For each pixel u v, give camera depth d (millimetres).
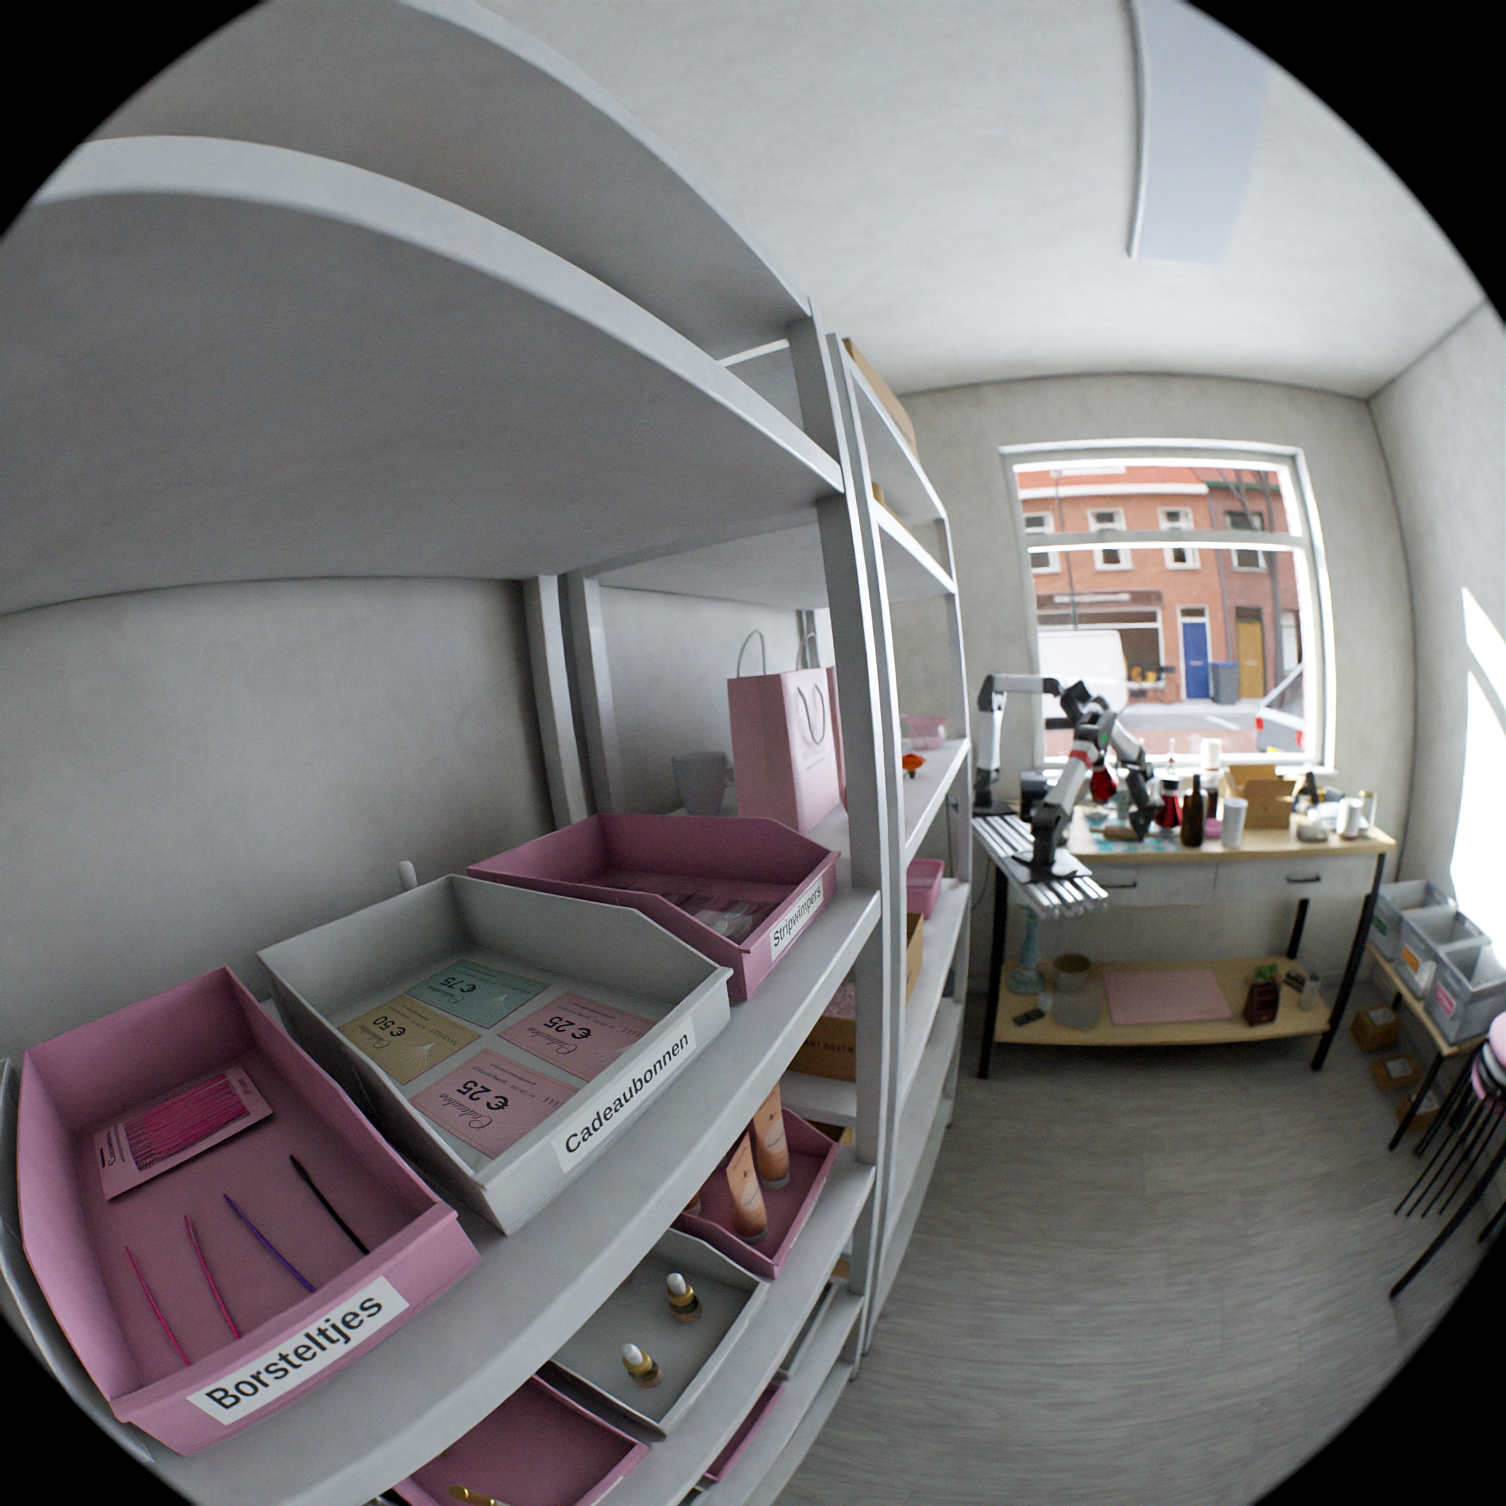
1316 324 600
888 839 571
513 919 414
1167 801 1370
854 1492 405
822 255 1032
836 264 1071
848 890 511
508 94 115
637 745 856
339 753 450
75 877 216
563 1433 230
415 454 245
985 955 2248
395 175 150
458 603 569
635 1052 245
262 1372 56
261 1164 175
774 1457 348
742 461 349
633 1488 176
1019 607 1914
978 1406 562
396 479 269
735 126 564
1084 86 253
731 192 779
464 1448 187
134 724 271
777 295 371
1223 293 737
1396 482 813
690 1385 277
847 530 447
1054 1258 918
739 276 340
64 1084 129
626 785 832
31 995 157
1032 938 1889
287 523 272
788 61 375
